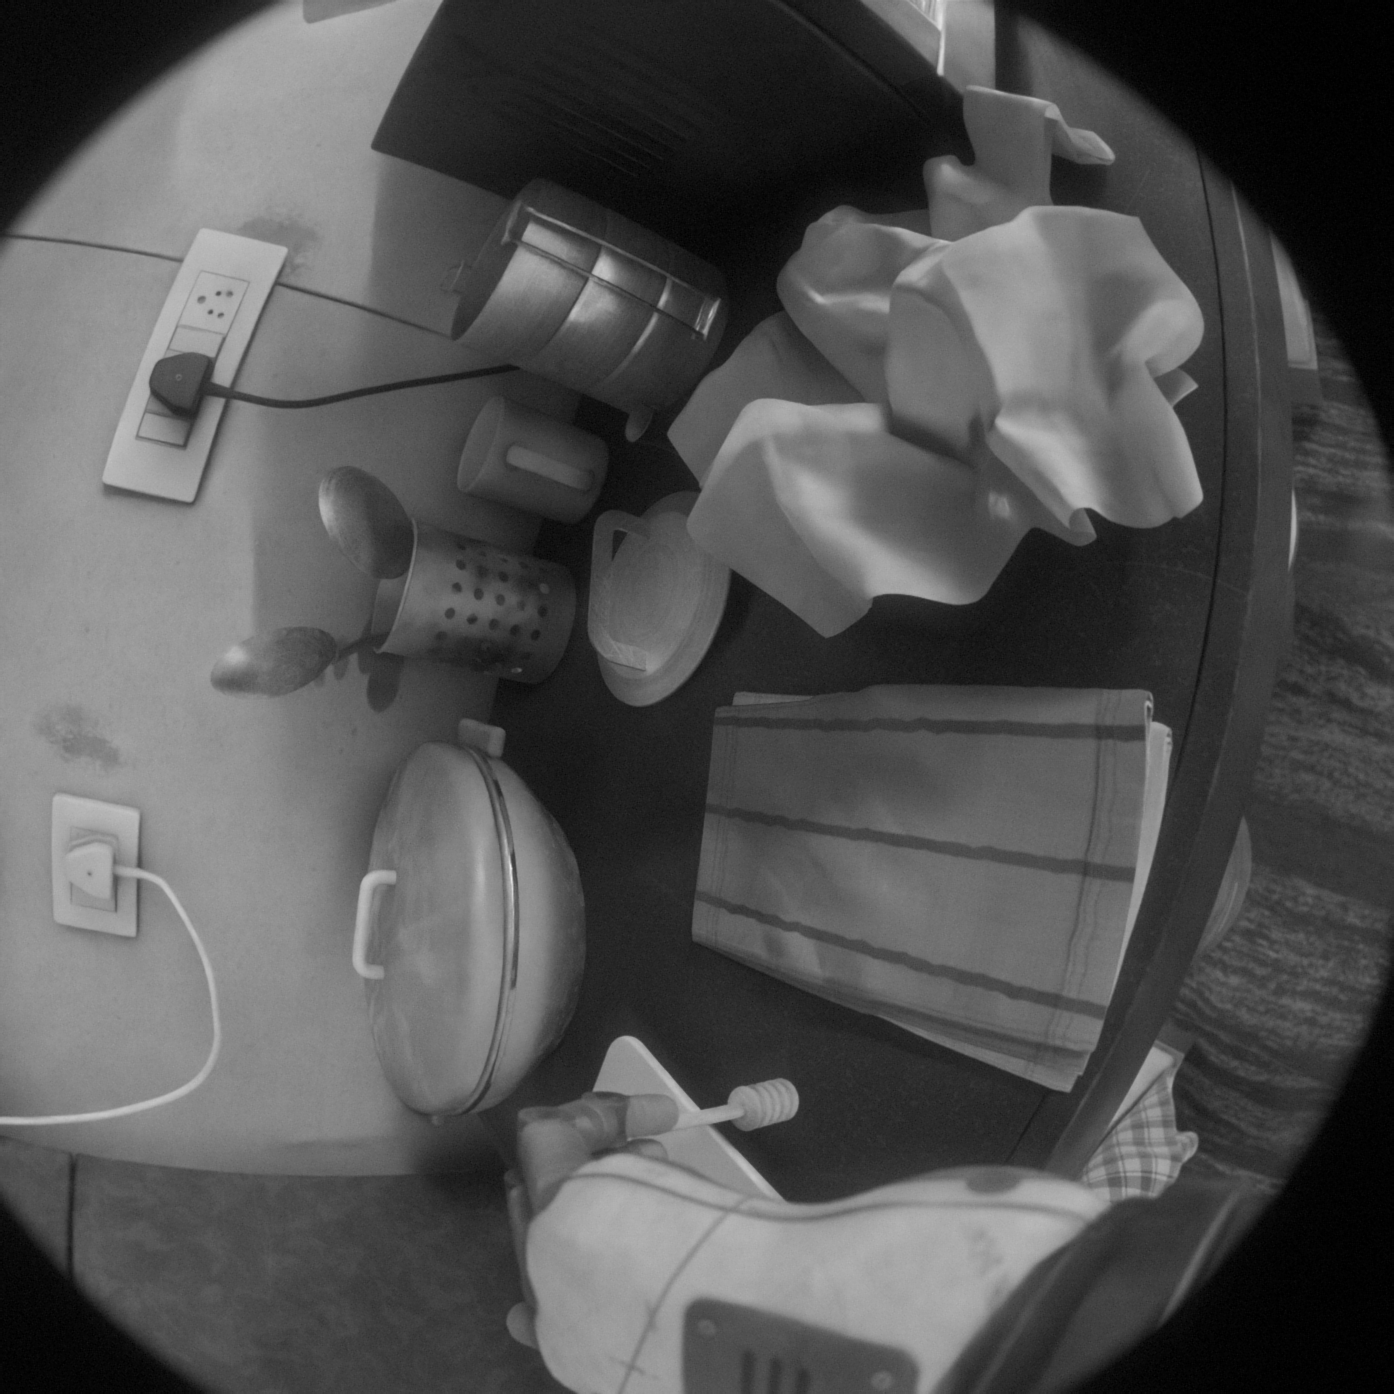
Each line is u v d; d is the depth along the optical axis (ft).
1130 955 0.572
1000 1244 0.213
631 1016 1.257
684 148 1.083
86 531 1.346
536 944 1.233
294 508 1.639
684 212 1.337
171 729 1.587
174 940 1.681
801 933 0.933
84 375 1.225
